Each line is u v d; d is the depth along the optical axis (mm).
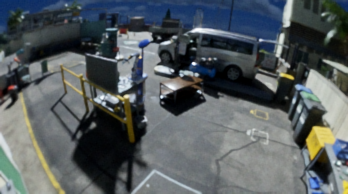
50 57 7110
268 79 7236
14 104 2194
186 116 3548
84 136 2341
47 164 1427
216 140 2900
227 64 5914
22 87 3135
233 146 2772
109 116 3083
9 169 561
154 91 4510
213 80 5533
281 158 2457
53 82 4029
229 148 2715
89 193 1376
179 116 3513
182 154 2475
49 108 2723
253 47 5410
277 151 2648
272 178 2027
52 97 3191
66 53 8143
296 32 9965
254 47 5335
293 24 9983
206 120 3497
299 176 1977
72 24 9194
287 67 5610
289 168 2195
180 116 3518
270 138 3039
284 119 3828
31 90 3174
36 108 2520
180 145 2671
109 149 2246
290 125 3558
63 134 2183
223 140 2916
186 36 5036
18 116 1929
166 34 14614
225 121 3535
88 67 2620
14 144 1239
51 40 7691
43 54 7017
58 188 1182
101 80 2523
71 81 4337
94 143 2268
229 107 4170
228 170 2223
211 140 2888
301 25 9512
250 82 6363
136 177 1883
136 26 24831
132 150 2358
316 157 1716
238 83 6034
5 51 7475
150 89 4597
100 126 2720
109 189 1562
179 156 2423
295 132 3004
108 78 2396
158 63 7246
